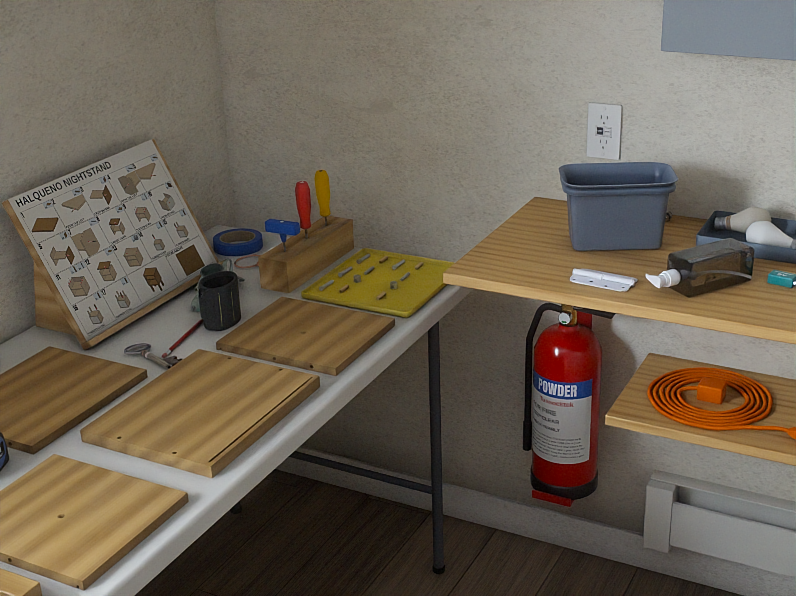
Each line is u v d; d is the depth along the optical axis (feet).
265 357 6.950
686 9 6.861
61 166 7.626
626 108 7.585
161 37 8.311
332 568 9.007
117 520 5.392
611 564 8.939
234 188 9.381
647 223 7.054
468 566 8.974
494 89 7.974
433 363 8.162
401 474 9.665
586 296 6.547
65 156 7.643
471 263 7.047
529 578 8.816
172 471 5.861
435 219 8.599
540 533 9.212
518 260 7.067
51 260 7.136
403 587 8.767
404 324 7.357
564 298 6.608
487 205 8.347
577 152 7.864
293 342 7.053
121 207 7.714
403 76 8.267
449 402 9.188
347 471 8.962
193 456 5.849
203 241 8.230
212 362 6.799
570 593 8.638
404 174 8.575
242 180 9.311
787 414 7.332
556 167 7.979
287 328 7.237
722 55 7.167
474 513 9.453
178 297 7.865
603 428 8.608
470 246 8.546
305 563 9.079
